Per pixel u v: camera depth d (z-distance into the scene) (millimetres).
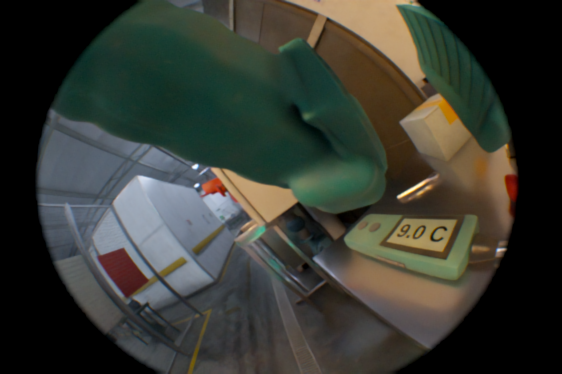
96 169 3642
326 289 1218
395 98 531
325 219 616
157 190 3761
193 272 3012
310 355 534
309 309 1067
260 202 343
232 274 3111
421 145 228
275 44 797
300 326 896
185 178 11600
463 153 128
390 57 360
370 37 344
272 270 970
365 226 174
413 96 430
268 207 344
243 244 965
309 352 562
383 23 243
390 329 427
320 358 466
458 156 137
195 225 4597
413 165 250
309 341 680
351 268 158
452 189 117
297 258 1763
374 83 564
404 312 59
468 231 50
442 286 51
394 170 847
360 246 155
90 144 2612
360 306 784
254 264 2996
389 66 415
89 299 357
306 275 1653
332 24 413
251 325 1165
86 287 439
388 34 274
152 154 6337
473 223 50
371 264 140
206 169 10681
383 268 122
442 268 54
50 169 1222
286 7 437
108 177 4616
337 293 1079
